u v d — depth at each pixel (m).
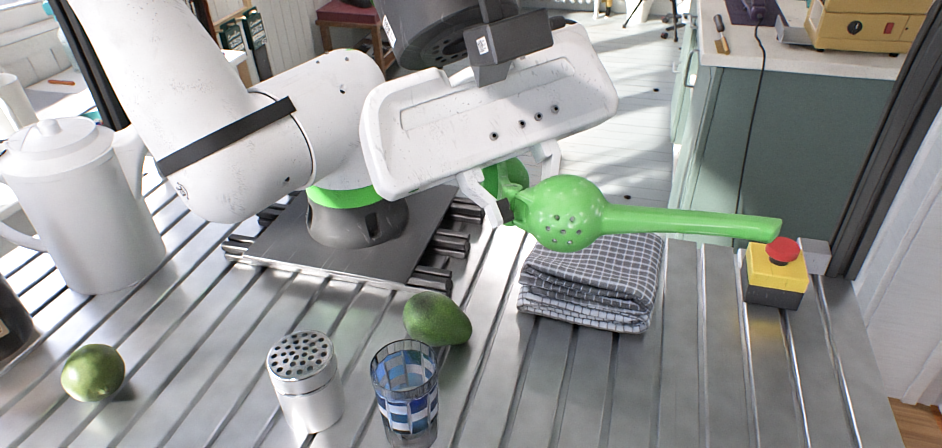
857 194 0.776
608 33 4.228
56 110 1.681
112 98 1.035
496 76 0.423
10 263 0.917
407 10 0.416
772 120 1.556
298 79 0.724
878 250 1.586
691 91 2.407
